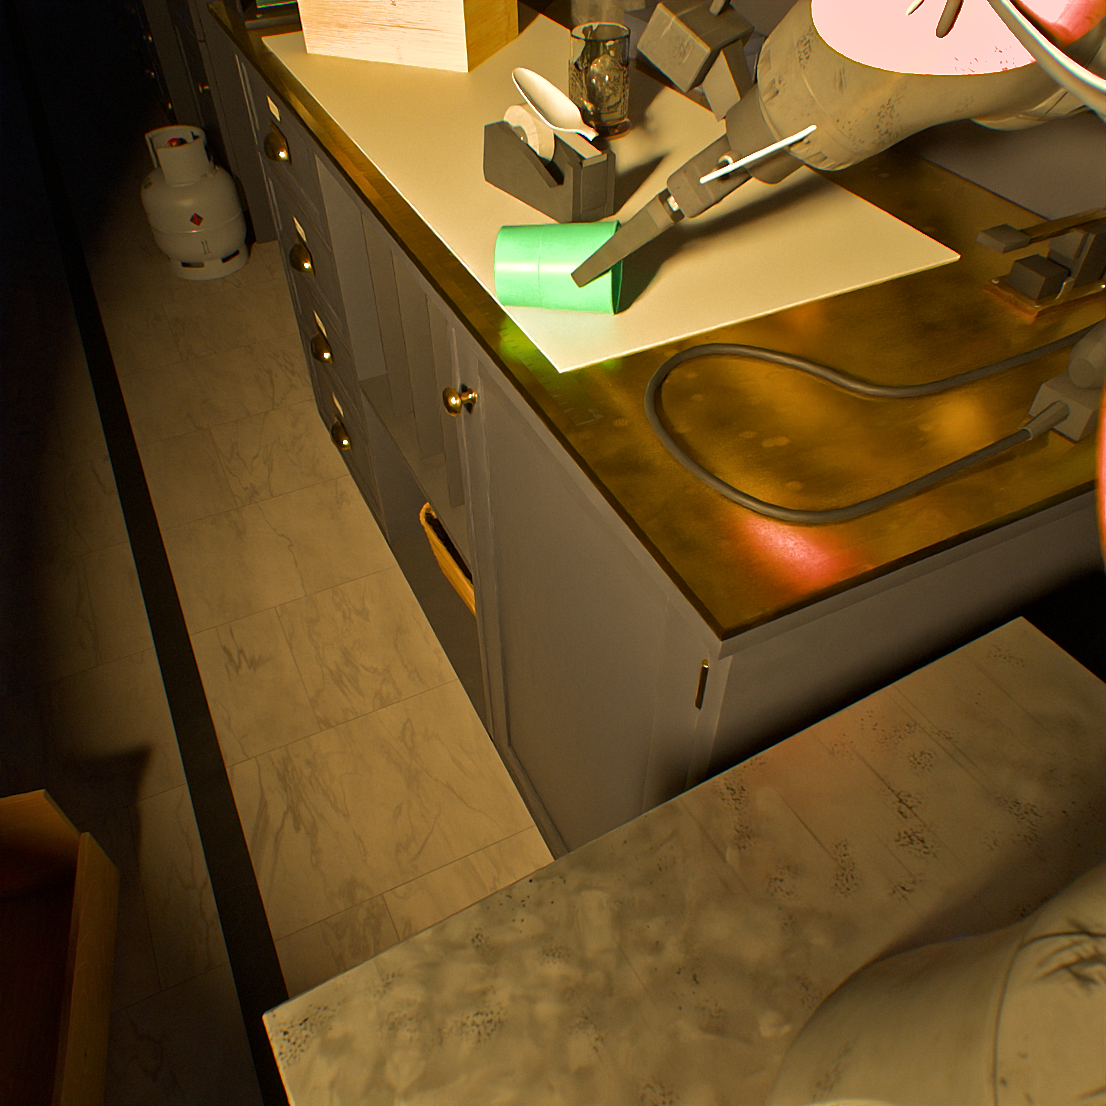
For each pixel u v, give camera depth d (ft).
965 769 1.558
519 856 4.651
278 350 8.036
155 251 9.400
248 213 9.993
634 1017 1.287
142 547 6.302
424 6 3.875
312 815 4.834
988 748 1.586
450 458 3.929
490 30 4.086
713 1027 1.276
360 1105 1.216
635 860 1.452
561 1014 1.292
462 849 4.683
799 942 1.357
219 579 6.072
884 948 1.348
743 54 1.975
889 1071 0.953
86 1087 3.741
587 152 2.788
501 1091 1.224
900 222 2.918
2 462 6.992
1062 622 2.662
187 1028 4.099
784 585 1.825
